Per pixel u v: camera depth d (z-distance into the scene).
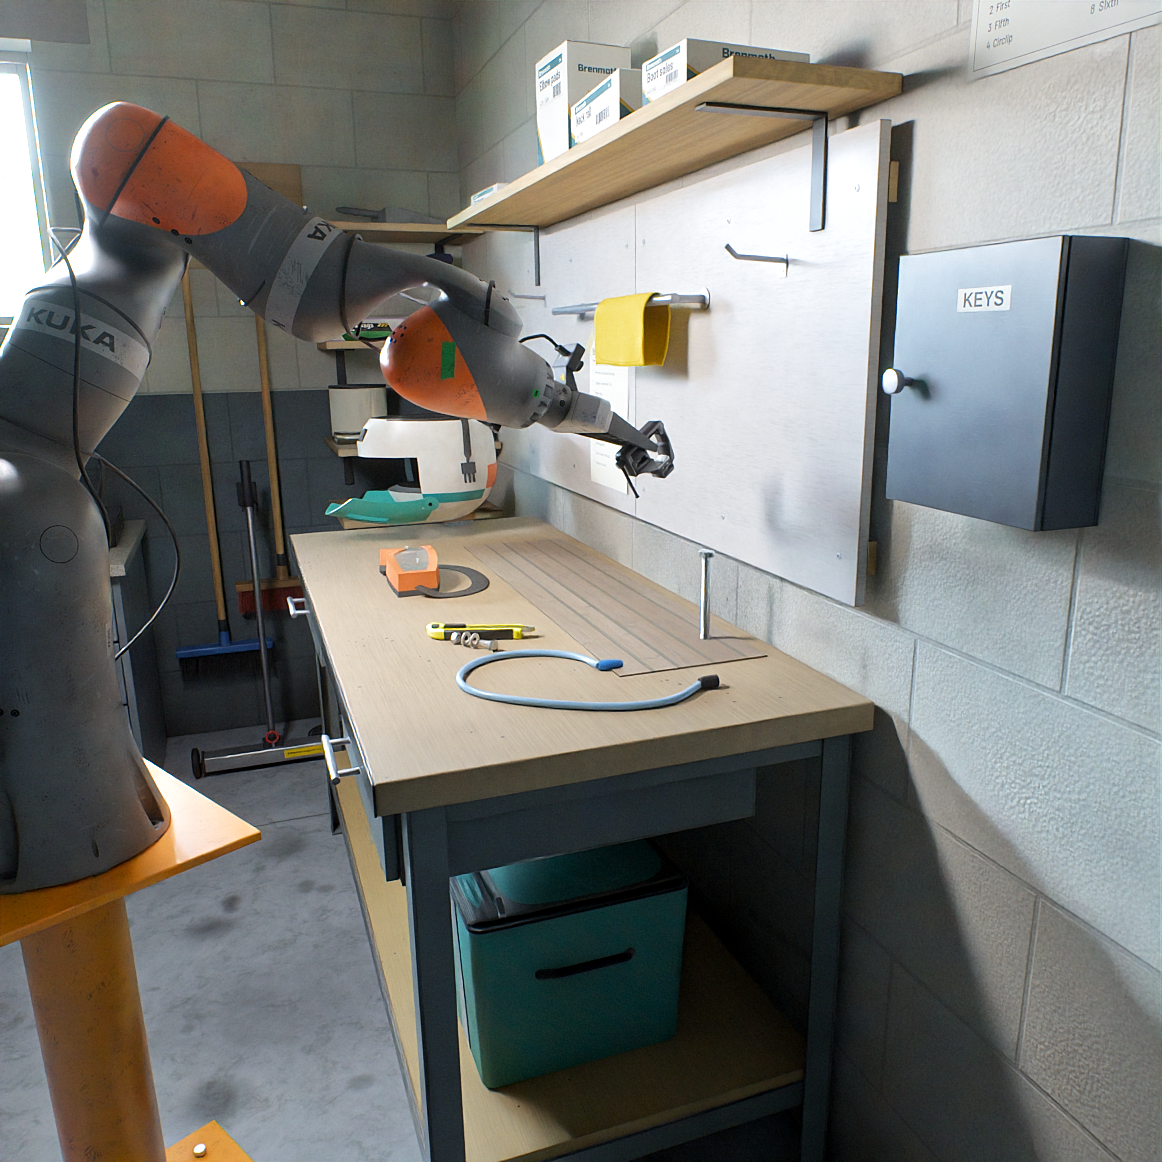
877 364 1.154
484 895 1.358
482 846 1.179
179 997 1.888
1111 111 0.842
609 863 1.440
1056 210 0.909
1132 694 0.882
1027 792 1.018
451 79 3.014
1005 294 0.876
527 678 1.333
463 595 1.771
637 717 1.189
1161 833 0.866
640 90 1.349
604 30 1.876
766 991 1.625
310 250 1.058
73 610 0.970
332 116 2.919
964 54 0.998
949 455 0.968
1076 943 0.973
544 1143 1.263
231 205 1.021
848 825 1.345
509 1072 1.356
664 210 1.626
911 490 1.028
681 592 1.795
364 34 2.898
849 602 1.233
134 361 1.038
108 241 1.071
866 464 1.180
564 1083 1.367
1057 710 0.969
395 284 1.098
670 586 1.839
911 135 1.087
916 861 1.208
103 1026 1.114
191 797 1.195
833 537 1.252
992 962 1.093
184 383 2.943
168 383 2.927
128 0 2.668
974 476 0.938
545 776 1.086
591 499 2.207
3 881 0.983
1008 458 0.893
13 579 0.926
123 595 2.435
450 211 3.104
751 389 1.413
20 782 0.987
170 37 2.724
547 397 1.192
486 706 1.231
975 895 1.110
